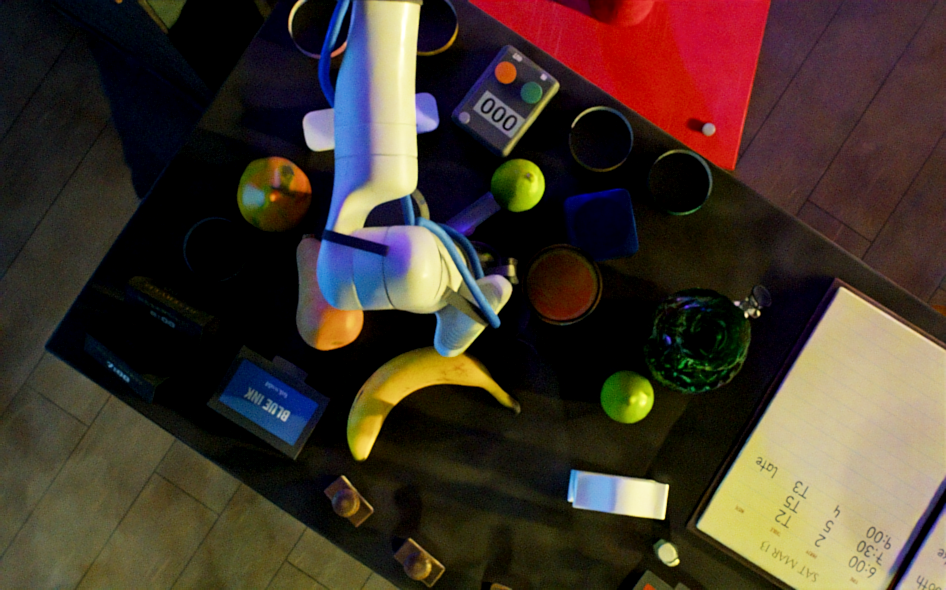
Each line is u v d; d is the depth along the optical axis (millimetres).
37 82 3028
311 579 2976
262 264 2087
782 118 3028
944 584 2047
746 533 2054
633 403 2019
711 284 2087
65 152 3021
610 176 2095
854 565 2052
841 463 2059
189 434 2074
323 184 2093
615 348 2082
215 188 2093
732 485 2057
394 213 2007
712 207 2093
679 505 2071
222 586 2975
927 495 2057
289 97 2100
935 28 3039
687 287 2087
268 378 2061
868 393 2064
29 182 3017
